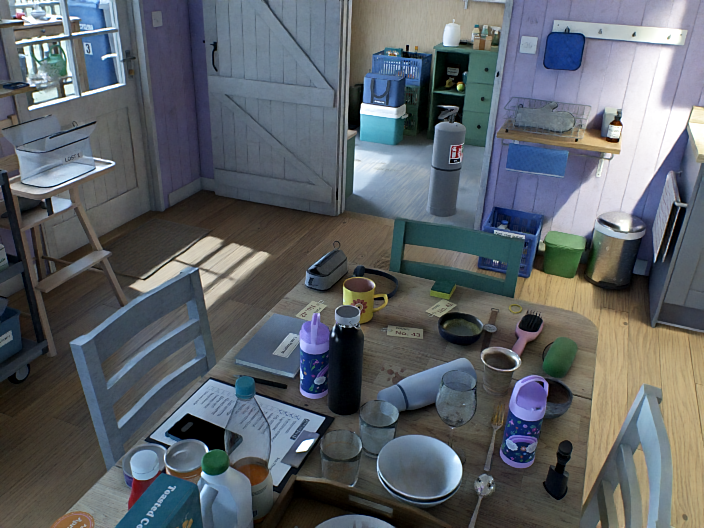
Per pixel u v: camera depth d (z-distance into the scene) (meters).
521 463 1.231
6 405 2.448
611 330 3.088
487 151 3.661
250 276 3.443
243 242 3.821
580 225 3.647
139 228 3.925
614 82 3.268
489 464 1.241
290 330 1.612
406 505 1.069
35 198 2.388
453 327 1.666
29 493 2.072
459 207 4.453
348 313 1.274
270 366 1.474
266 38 3.841
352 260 3.659
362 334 1.295
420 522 1.066
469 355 1.574
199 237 3.841
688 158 3.110
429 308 1.767
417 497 1.065
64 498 2.059
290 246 3.795
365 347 1.588
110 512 1.111
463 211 4.389
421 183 4.867
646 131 3.308
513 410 1.196
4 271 2.295
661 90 3.202
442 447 1.182
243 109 4.104
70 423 2.374
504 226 3.659
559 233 3.614
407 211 4.352
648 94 3.231
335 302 1.781
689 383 2.730
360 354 1.302
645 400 1.223
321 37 3.719
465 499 1.165
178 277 1.572
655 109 3.249
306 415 1.348
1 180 2.204
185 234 3.880
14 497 2.055
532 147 3.238
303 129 4.014
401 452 1.191
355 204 4.432
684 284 2.976
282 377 1.467
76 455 2.228
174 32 3.949
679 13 3.036
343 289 1.671
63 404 2.464
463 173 5.114
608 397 2.625
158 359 1.550
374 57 5.852
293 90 3.903
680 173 3.231
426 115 6.249
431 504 1.076
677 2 3.021
